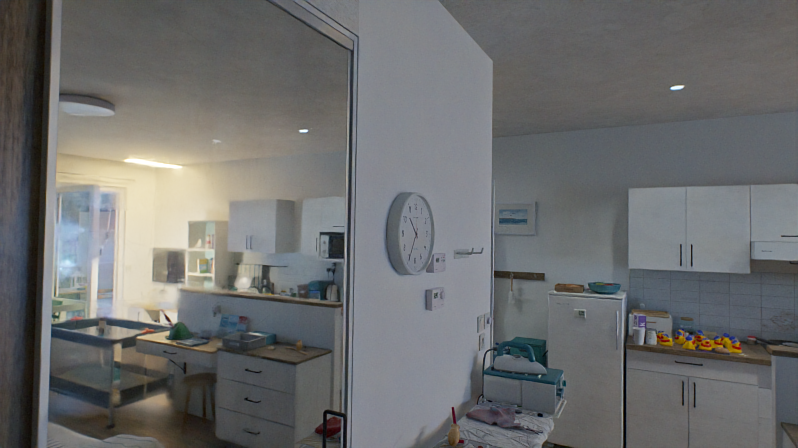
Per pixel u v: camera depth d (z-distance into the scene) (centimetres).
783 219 334.9
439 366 199.3
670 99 333.1
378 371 154.8
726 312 375.6
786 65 264.9
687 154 392.1
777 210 336.6
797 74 279.0
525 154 455.9
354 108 142.4
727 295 375.6
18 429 70.3
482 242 249.8
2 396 68.6
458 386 219.0
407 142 172.9
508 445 179.7
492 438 185.8
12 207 69.6
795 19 209.6
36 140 72.3
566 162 437.7
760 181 368.3
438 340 198.3
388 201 160.5
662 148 400.9
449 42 208.7
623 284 412.0
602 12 205.9
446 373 206.1
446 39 205.6
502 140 467.2
